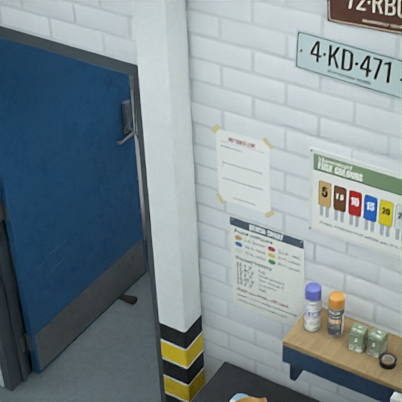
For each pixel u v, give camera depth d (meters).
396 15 2.922
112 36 3.578
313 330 3.611
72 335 5.524
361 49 3.046
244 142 3.499
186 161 3.620
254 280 3.838
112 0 3.488
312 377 3.957
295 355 3.597
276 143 3.428
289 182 3.489
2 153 4.578
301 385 4.017
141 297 5.826
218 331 4.121
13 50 4.429
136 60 3.575
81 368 5.403
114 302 5.801
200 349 4.190
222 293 3.984
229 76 3.385
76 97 4.907
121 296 5.829
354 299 3.614
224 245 3.833
